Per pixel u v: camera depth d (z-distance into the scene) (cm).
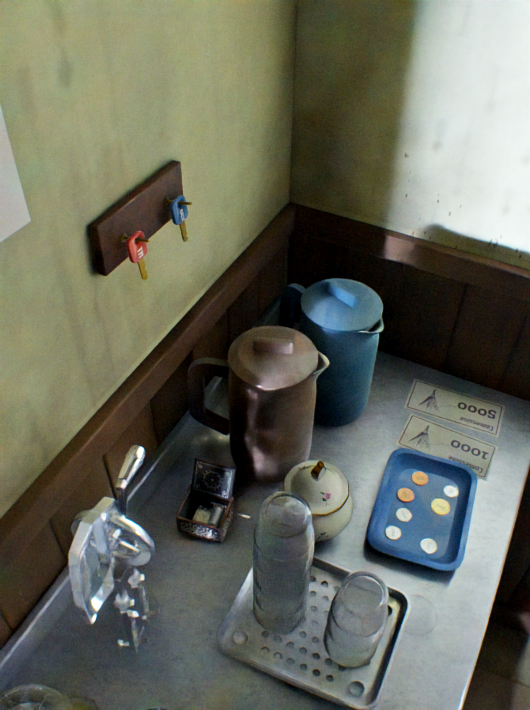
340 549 86.0
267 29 81.8
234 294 95.4
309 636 76.5
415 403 105.4
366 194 101.1
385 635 76.6
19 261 54.9
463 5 77.4
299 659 74.4
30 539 66.4
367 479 94.5
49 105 52.0
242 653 74.8
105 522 58.9
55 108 52.7
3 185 49.6
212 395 100.8
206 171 79.8
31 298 57.9
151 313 78.8
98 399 73.9
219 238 89.2
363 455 97.7
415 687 72.6
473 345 109.6
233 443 91.9
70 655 74.6
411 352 117.1
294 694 72.0
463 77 83.1
